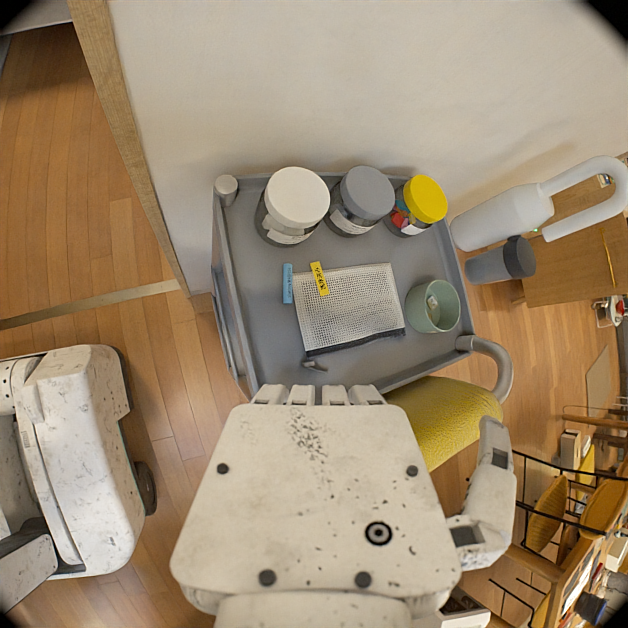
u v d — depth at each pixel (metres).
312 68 0.175
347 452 0.096
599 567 0.697
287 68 0.171
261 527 0.068
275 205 0.239
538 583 1.652
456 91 0.214
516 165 0.396
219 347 0.968
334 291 0.325
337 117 0.244
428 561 0.055
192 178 0.292
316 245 0.325
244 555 0.059
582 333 2.046
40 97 0.753
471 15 0.125
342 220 0.299
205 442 0.915
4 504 0.384
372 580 0.052
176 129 0.206
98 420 0.522
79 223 0.820
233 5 0.109
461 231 0.482
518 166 0.400
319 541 0.064
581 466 1.866
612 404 2.377
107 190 0.863
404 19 0.133
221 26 0.121
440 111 0.247
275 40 0.142
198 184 0.309
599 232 0.951
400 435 0.103
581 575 0.627
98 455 0.491
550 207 0.339
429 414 0.261
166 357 0.901
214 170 0.290
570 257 1.127
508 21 0.126
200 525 0.067
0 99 0.677
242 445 0.100
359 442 0.101
